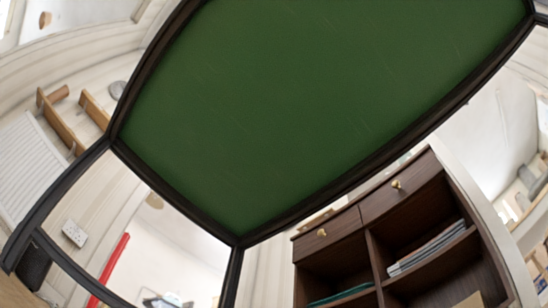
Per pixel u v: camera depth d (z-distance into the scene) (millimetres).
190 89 656
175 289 3369
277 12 533
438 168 654
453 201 693
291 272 1319
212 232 920
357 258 875
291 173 783
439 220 747
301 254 923
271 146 736
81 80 1277
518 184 2562
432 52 533
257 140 729
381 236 795
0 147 458
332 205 1496
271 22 548
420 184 684
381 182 838
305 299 805
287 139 720
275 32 561
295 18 538
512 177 2687
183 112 696
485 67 480
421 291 607
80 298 562
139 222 3709
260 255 1707
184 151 771
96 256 790
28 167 625
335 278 972
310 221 1423
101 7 1853
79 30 1008
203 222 881
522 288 259
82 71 1318
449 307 472
